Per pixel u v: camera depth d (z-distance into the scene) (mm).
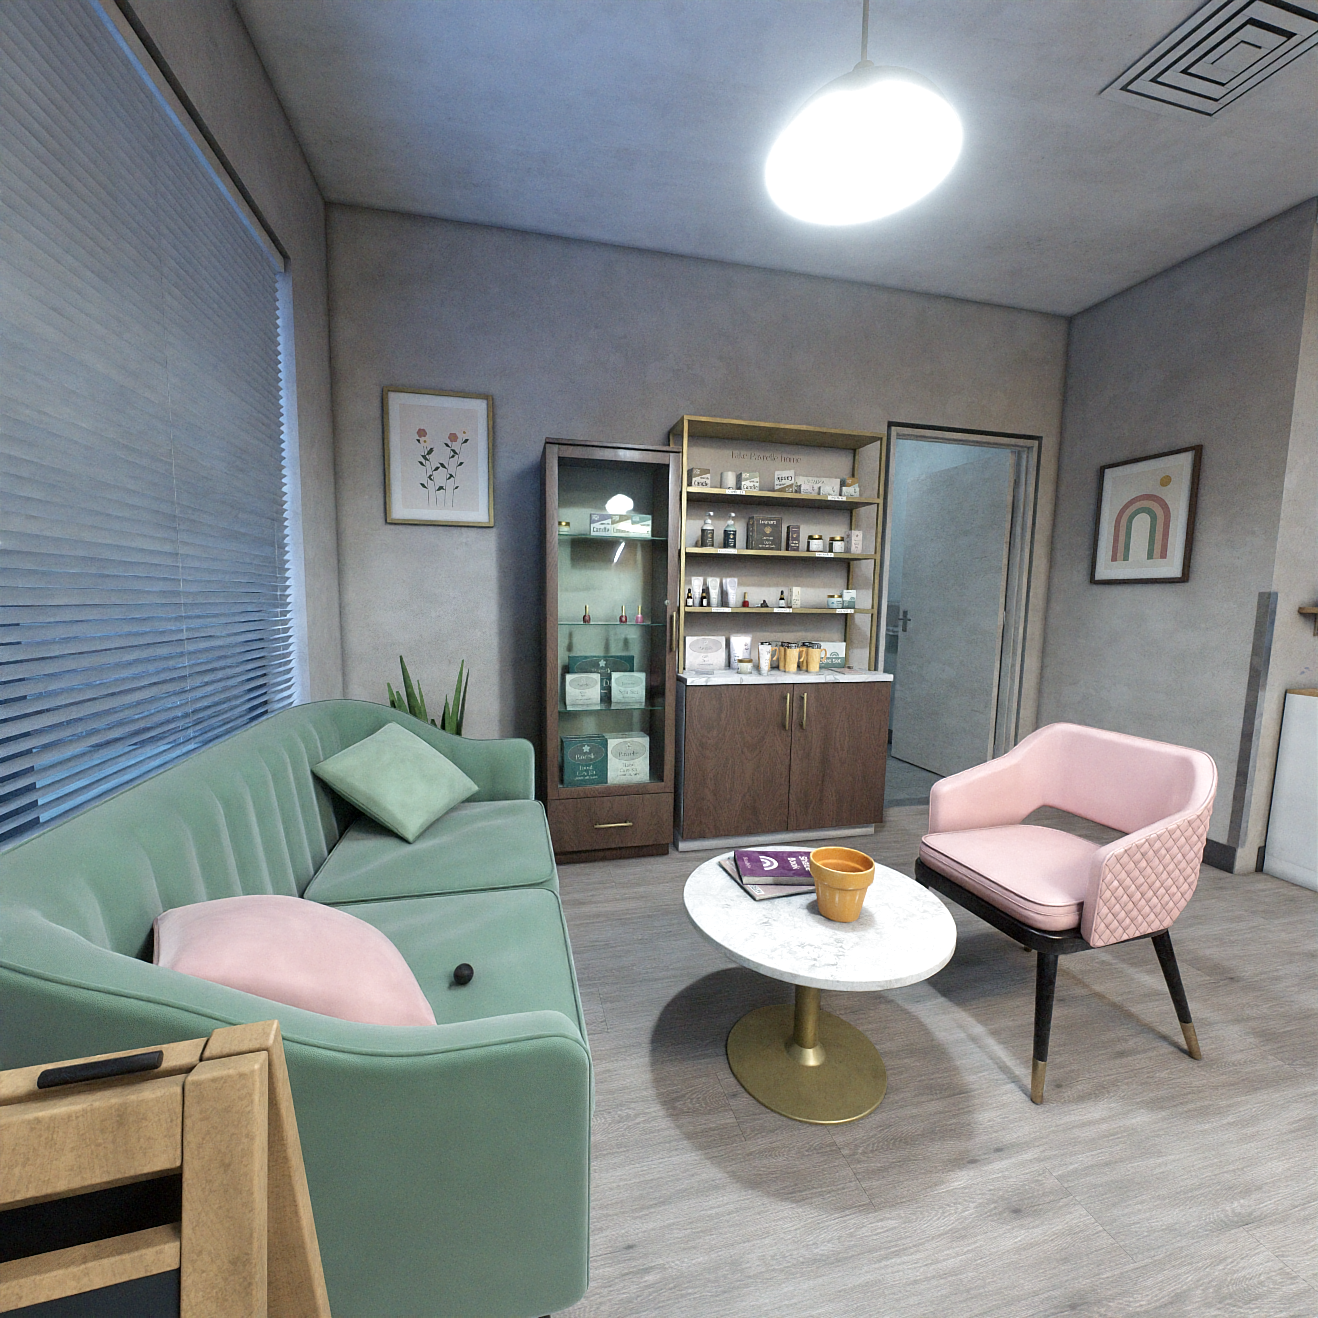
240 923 811
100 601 1107
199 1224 343
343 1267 678
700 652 2804
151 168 1256
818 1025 1444
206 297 1482
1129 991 1736
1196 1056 1469
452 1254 709
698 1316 930
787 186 1347
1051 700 3362
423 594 2607
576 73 1764
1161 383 2767
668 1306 943
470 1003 1003
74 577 1026
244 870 1218
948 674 3829
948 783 1760
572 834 2468
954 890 1556
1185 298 2659
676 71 1753
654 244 2625
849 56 1693
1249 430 2436
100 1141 335
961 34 1618
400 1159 673
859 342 2949
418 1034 710
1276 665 2427
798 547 2822
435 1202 692
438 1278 710
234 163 1554
